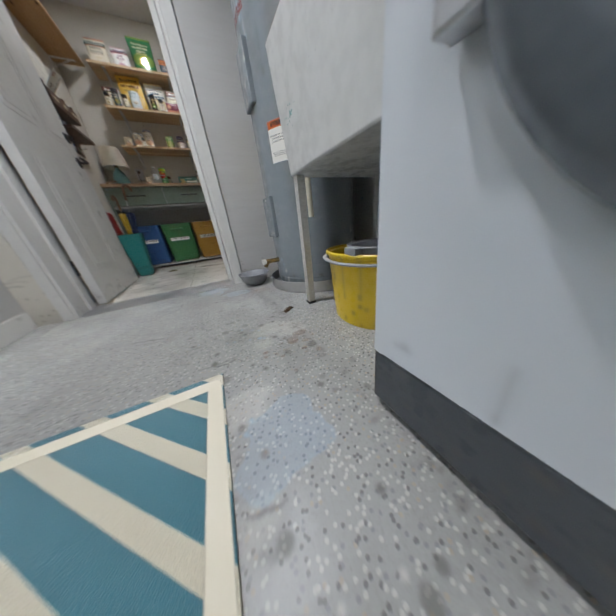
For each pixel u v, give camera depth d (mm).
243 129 1153
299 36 455
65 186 1199
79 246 1151
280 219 1015
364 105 372
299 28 447
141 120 2210
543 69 95
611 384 133
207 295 1216
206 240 2583
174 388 504
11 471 347
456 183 178
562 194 129
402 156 214
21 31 1483
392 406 360
